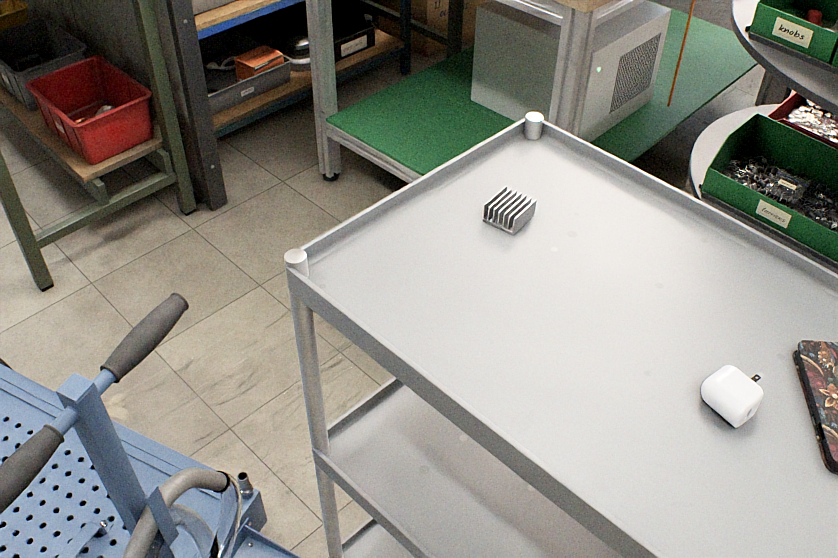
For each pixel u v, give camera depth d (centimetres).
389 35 285.7
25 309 198.5
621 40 202.1
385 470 108.9
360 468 109.1
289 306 201.8
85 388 79.6
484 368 77.7
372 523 140.0
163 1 188.1
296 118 268.2
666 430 72.5
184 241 219.7
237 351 190.1
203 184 224.8
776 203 106.5
